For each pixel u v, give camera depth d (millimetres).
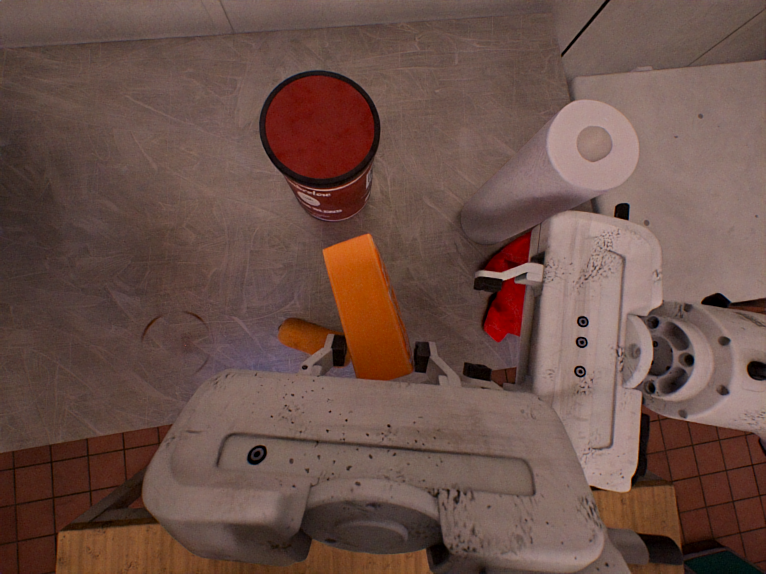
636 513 474
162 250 470
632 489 477
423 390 153
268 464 119
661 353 208
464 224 495
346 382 155
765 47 744
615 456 185
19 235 458
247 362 464
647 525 474
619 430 187
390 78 522
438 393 152
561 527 104
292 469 118
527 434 135
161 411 450
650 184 594
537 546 100
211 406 137
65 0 431
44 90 479
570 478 119
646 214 588
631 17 598
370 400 146
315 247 487
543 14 554
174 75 496
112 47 493
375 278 195
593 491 473
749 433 1456
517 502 110
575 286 199
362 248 200
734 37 691
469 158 519
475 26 542
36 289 453
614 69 744
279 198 490
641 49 689
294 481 111
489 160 522
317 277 483
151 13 464
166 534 426
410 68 526
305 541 120
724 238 595
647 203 590
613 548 110
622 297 197
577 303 198
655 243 192
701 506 1409
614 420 188
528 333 226
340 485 103
